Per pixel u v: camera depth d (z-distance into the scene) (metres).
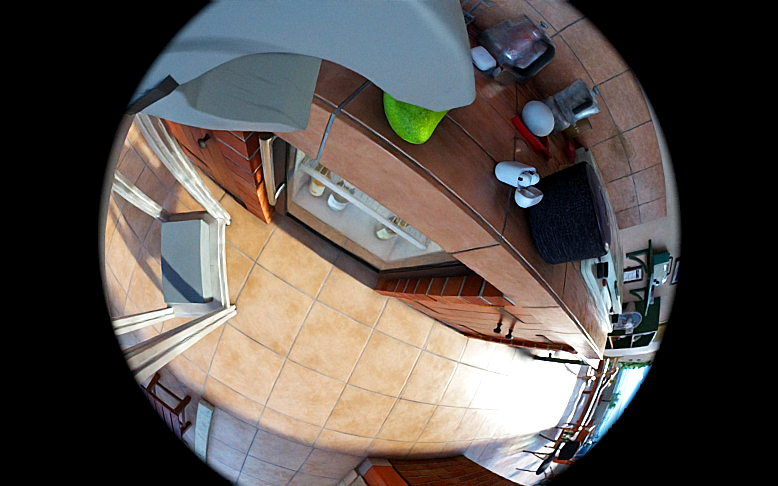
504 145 0.263
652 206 0.420
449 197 0.197
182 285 0.514
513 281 0.275
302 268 0.961
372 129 0.175
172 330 0.261
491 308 0.589
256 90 0.065
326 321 0.960
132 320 0.243
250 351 0.773
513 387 1.427
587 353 0.465
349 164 0.216
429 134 0.168
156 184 0.648
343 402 0.895
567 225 0.190
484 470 0.811
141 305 0.511
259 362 0.778
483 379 1.290
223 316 0.602
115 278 0.412
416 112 0.154
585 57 0.275
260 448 0.623
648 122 0.230
